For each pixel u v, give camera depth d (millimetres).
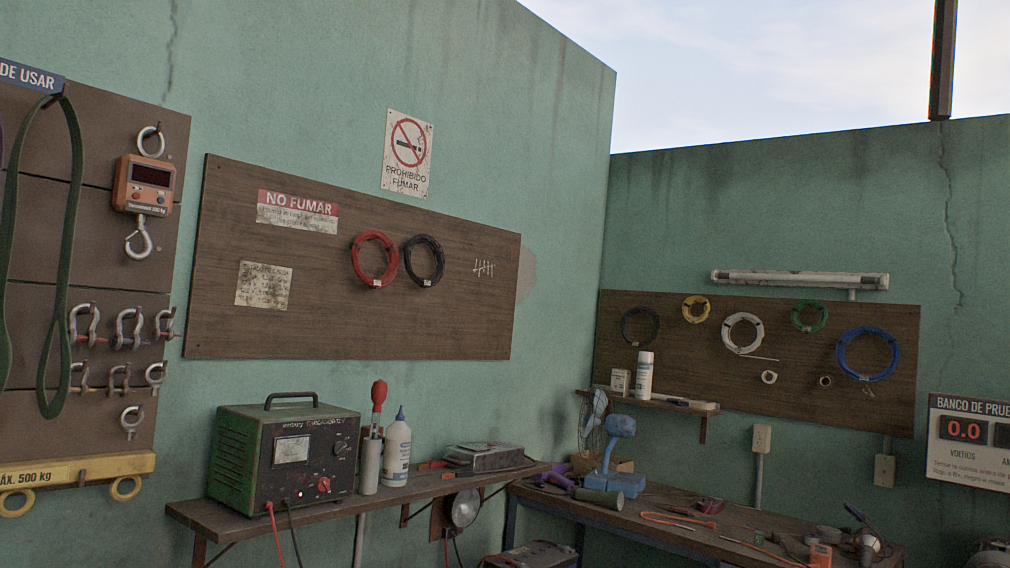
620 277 2966
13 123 1259
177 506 1516
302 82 1775
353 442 1650
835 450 2339
